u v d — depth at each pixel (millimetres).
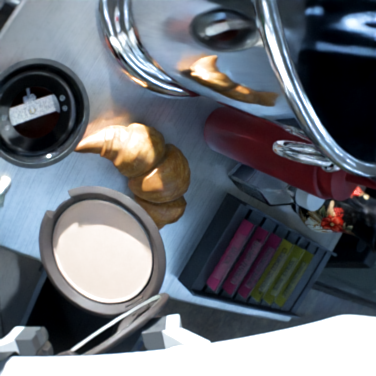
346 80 270
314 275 567
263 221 459
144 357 94
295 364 78
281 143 222
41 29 279
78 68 310
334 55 286
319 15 294
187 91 349
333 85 276
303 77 300
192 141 399
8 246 328
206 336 1874
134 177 341
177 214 362
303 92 130
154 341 131
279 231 479
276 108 162
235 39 144
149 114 362
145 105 357
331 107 261
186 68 214
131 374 85
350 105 253
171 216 358
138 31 249
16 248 334
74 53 303
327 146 146
